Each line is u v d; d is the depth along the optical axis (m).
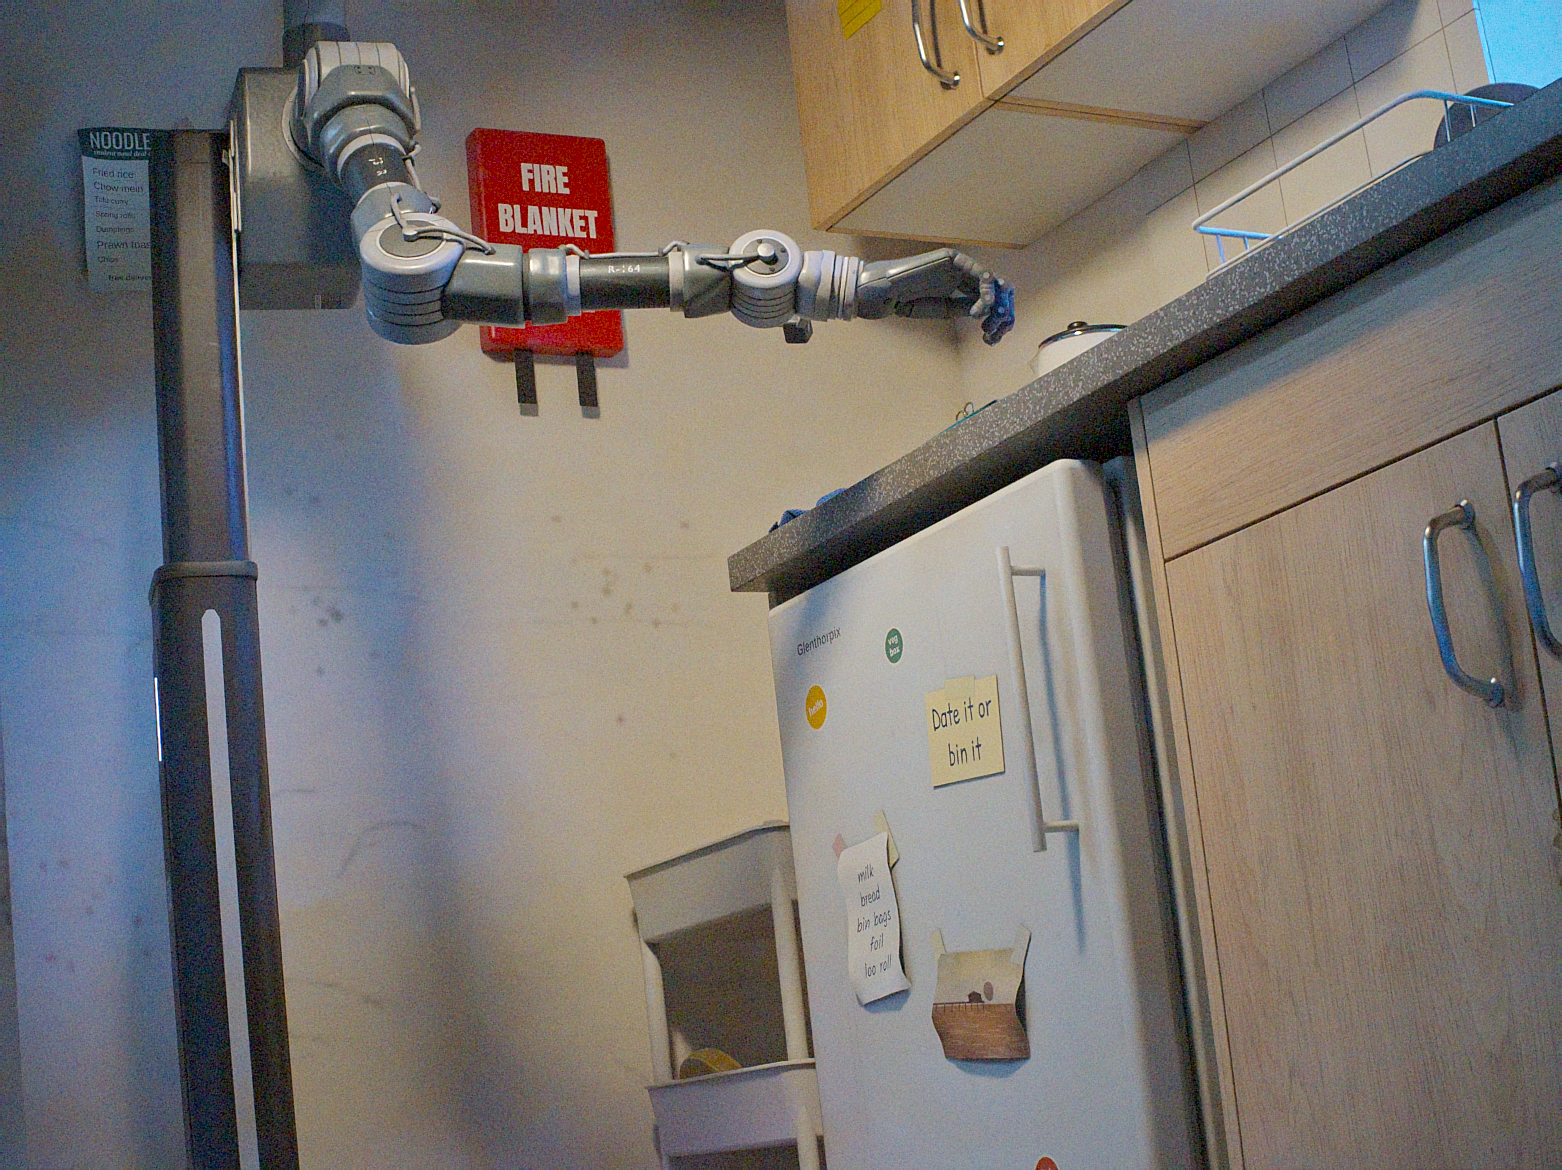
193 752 2.467
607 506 3.159
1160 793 2.126
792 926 2.670
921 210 3.148
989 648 2.246
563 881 3.004
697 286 2.323
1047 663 2.165
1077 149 3.001
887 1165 2.383
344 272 2.682
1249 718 1.972
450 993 2.904
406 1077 2.854
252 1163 2.380
